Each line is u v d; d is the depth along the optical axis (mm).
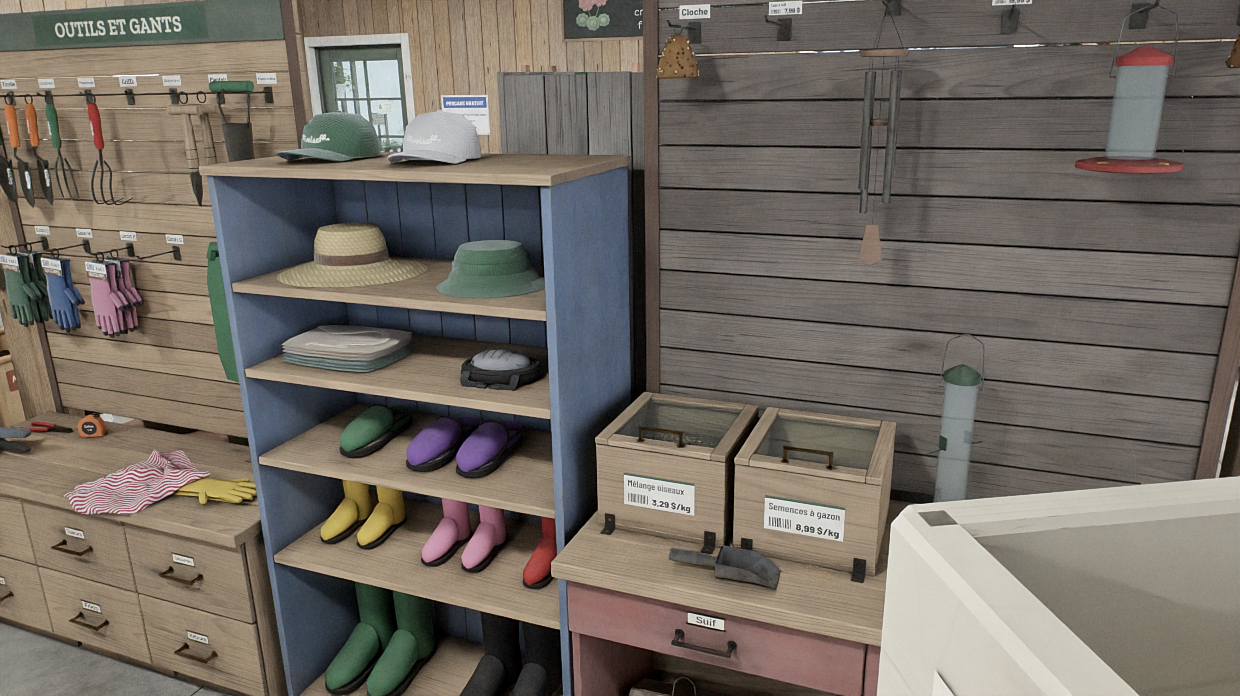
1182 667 114
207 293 2699
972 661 89
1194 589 110
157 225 2698
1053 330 1810
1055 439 1870
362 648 2526
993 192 1779
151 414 2960
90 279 2697
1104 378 1799
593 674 1993
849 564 1736
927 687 100
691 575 1742
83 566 2586
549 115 2202
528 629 2353
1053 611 108
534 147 2243
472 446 2109
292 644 2431
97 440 2873
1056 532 105
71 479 2591
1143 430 1799
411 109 6930
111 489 2515
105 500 2442
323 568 2266
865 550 1715
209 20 2392
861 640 1578
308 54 7150
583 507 2022
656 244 2084
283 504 2344
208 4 2378
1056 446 1874
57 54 2653
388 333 2244
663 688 2159
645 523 1892
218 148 2518
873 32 1779
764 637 1690
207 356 2778
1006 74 1711
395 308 2444
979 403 1909
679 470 1823
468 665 2584
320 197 2365
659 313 2138
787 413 1986
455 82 6723
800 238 1955
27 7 5056
